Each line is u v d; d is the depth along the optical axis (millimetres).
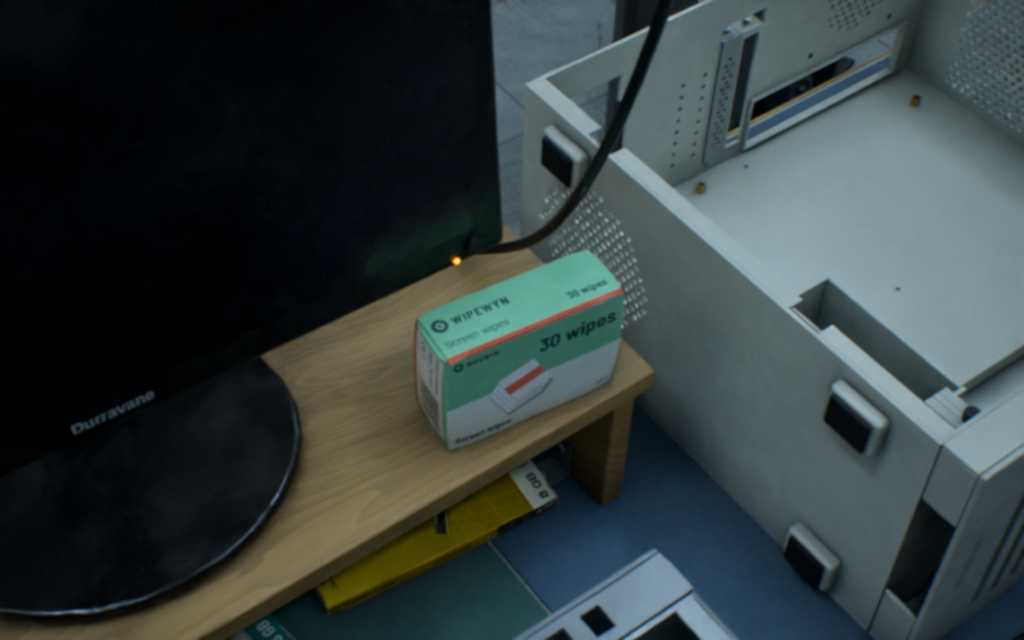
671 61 988
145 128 610
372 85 666
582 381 807
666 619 649
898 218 1072
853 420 761
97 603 714
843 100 1160
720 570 895
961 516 745
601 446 884
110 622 720
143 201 630
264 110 639
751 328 825
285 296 710
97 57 578
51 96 577
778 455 861
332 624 865
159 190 631
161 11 583
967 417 788
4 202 592
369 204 707
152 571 726
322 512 764
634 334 940
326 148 672
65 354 653
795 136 1131
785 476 865
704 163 1095
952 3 1119
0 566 727
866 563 835
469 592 881
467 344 743
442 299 865
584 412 812
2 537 738
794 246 1051
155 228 642
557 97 905
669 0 637
